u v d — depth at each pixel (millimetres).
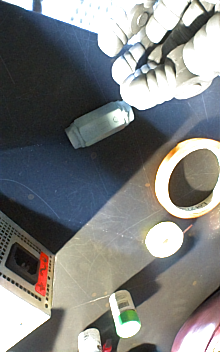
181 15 74
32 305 133
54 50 141
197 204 225
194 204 224
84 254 208
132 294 248
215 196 218
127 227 211
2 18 128
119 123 149
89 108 161
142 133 180
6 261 137
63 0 337
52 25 136
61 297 220
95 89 157
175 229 214
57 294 217
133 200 201
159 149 190
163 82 60
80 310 234
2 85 140
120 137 176
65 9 342
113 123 148
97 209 194
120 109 147
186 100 180
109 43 93
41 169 167
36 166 165
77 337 248
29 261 161
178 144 190
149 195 204
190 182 212
